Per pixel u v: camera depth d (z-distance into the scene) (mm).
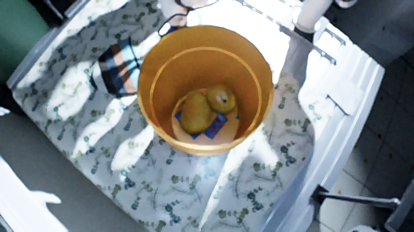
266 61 470
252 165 785
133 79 836
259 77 539
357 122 822
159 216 737
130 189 760
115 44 875
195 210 750
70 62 878
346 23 1608
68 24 927
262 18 926
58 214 753
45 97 843
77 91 847
